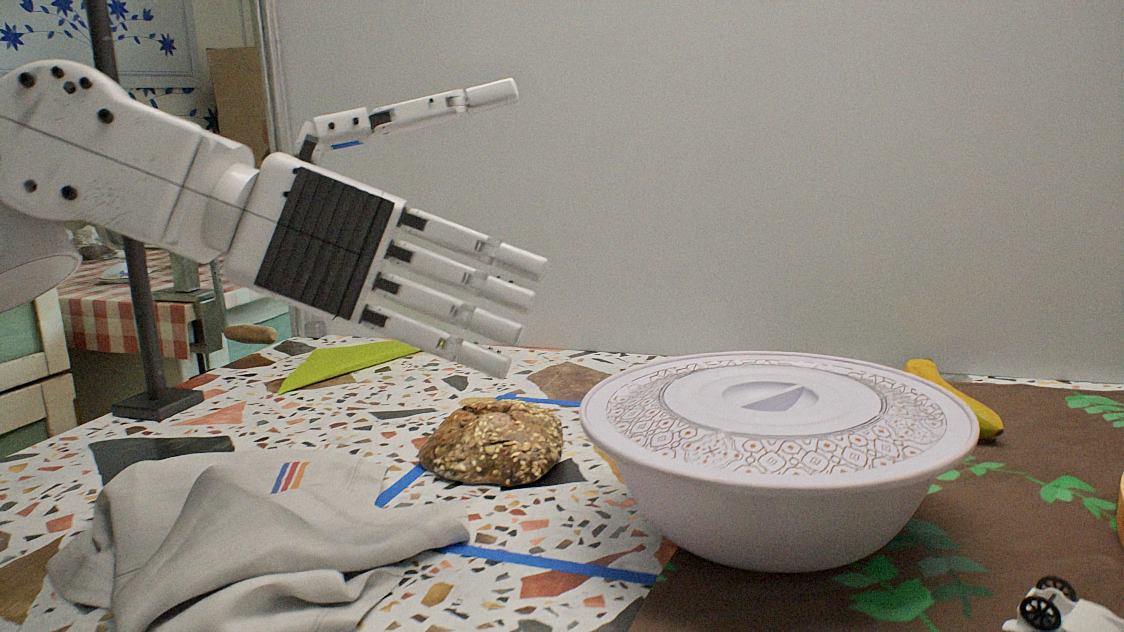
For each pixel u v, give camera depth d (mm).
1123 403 753
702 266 913
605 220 938
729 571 515
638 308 949
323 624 468
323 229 488
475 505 616
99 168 443
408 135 996
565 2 897
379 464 653
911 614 465
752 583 502
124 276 1367
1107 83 750
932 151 811
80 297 1272
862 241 852
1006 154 790
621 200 927
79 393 1346
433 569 533
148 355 826
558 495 626
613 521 584
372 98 1000
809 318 888
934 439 495
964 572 503
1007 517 565
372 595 504
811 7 818
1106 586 470
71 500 651
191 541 491
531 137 945
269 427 786
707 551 499
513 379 893
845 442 478
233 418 813
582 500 617
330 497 588
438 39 955
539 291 986
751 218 884
